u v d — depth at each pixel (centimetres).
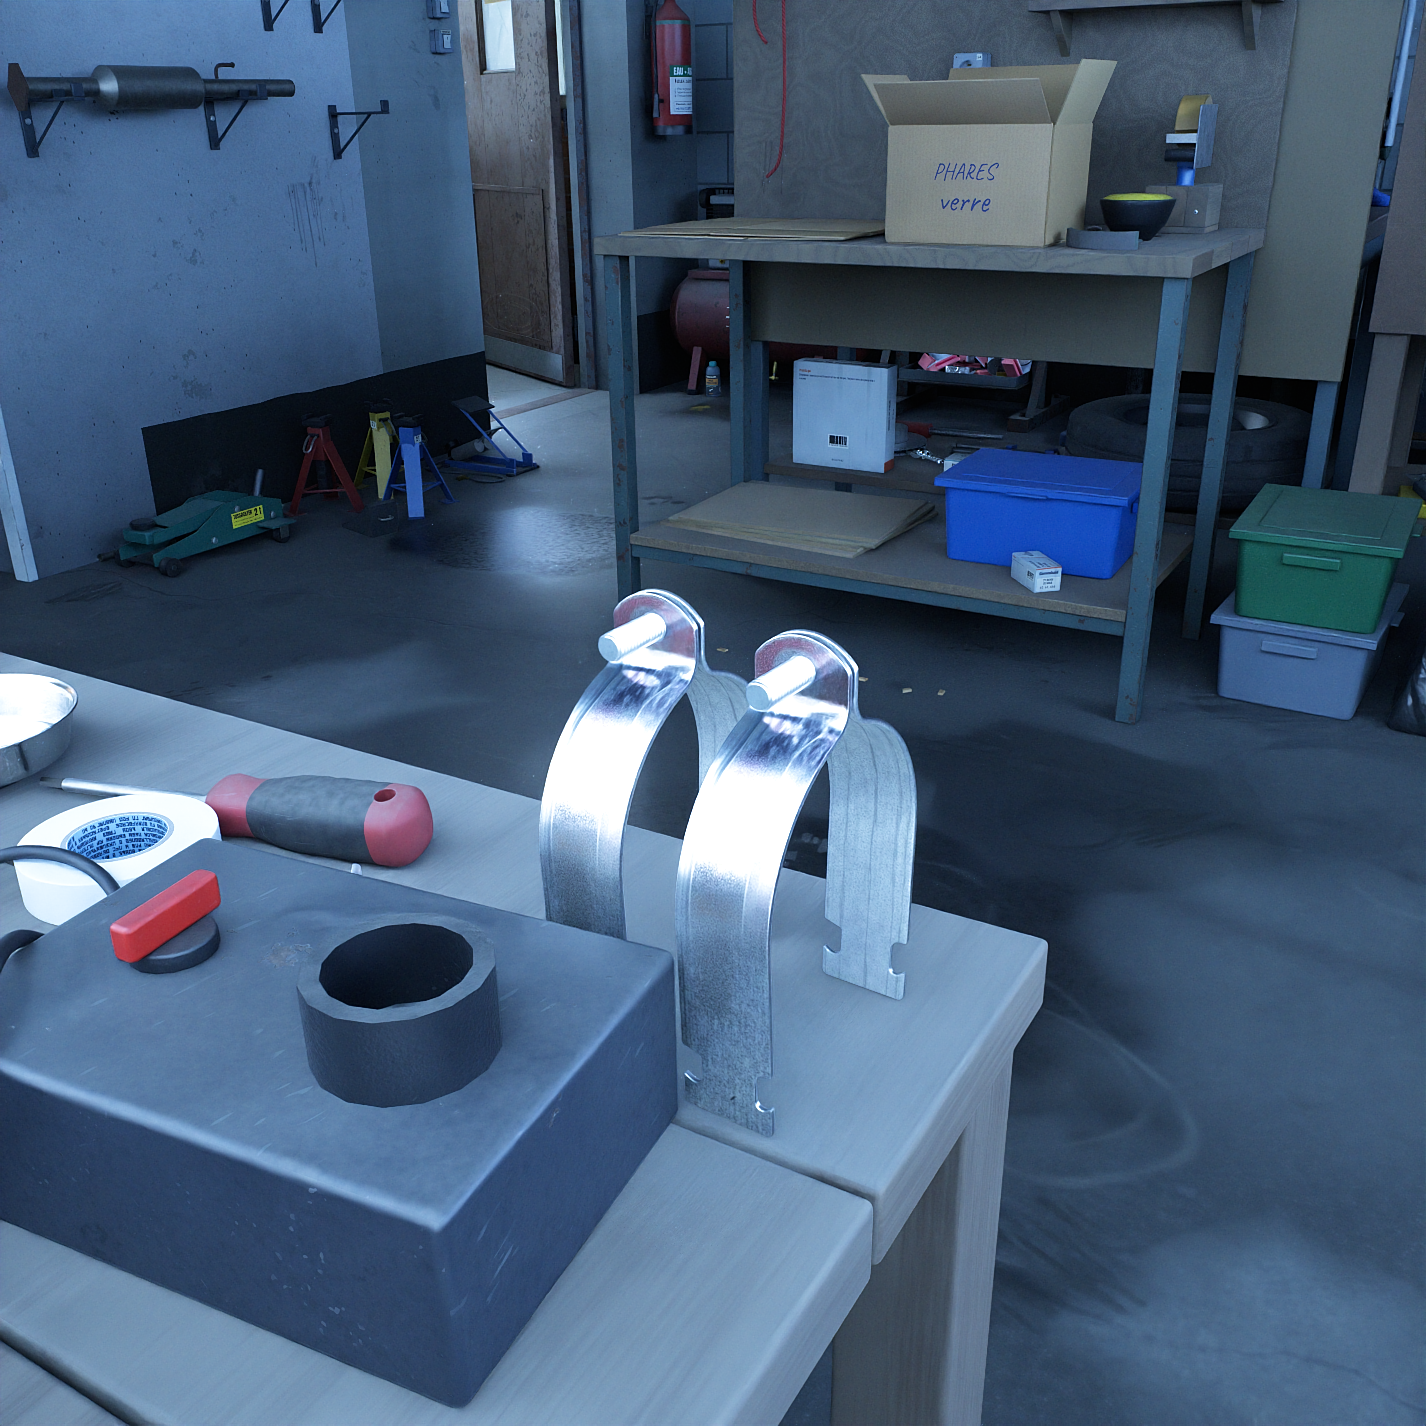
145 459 380.9
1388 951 192.3
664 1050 40.6
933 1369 53.3
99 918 42.4
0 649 312.5
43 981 39.3
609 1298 36.1
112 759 67.2
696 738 261.6
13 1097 36.0
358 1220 31.6
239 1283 34.7
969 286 310.9
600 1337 35.0
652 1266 37.1
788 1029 46.5
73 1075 35.4
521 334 618.7
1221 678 273.4
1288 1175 152.6
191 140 374.1
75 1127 35.3
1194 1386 127.7
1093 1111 162.8
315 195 414.0
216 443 400.3
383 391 453.8
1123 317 296.2
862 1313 54.2
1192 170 266.7
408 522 404.3
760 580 348.7
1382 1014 179.1
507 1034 36.7
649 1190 39.7
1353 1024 177.2
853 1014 47.2
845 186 315.1
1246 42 263.3
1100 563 272.1
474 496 430.6
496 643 310.5
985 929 52.0
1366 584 252.3
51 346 350.7
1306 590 258.0
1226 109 270.4
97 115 349.4
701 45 566.8
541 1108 34.1
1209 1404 125.9
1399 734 257.7
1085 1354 131.2
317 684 289.9
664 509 412.6
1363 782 239.9
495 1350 33.7
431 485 444.3
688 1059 45.1
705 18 561.9
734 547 298.4
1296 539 254.0
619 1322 35.4
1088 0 266.4
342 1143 32.9
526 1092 34.5
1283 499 276.4
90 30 343.5
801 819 231.0
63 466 360.0
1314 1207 148.1
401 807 55.5
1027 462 289.0
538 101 557.9
